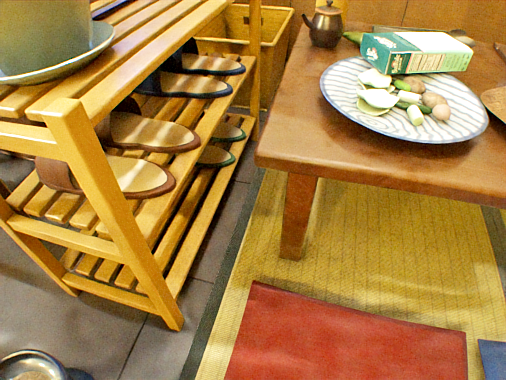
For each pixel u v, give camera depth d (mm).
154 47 334
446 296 585
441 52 456
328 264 641
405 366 454
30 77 256
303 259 650
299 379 446
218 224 720
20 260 646
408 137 368
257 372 458
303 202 500
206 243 683
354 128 420
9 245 673
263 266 638
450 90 469
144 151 488
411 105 425
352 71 507
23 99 262
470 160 375
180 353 523
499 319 544
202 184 686
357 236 690
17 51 252
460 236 686
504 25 982
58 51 272
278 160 385
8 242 679
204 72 666
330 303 555
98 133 478
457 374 445
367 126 380
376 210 743
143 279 395
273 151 386
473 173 358
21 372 385
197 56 713
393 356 466
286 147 392
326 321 513
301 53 598
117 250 373
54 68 260
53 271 513
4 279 611
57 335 536
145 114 562
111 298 524
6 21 227
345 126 424
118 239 325
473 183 346
